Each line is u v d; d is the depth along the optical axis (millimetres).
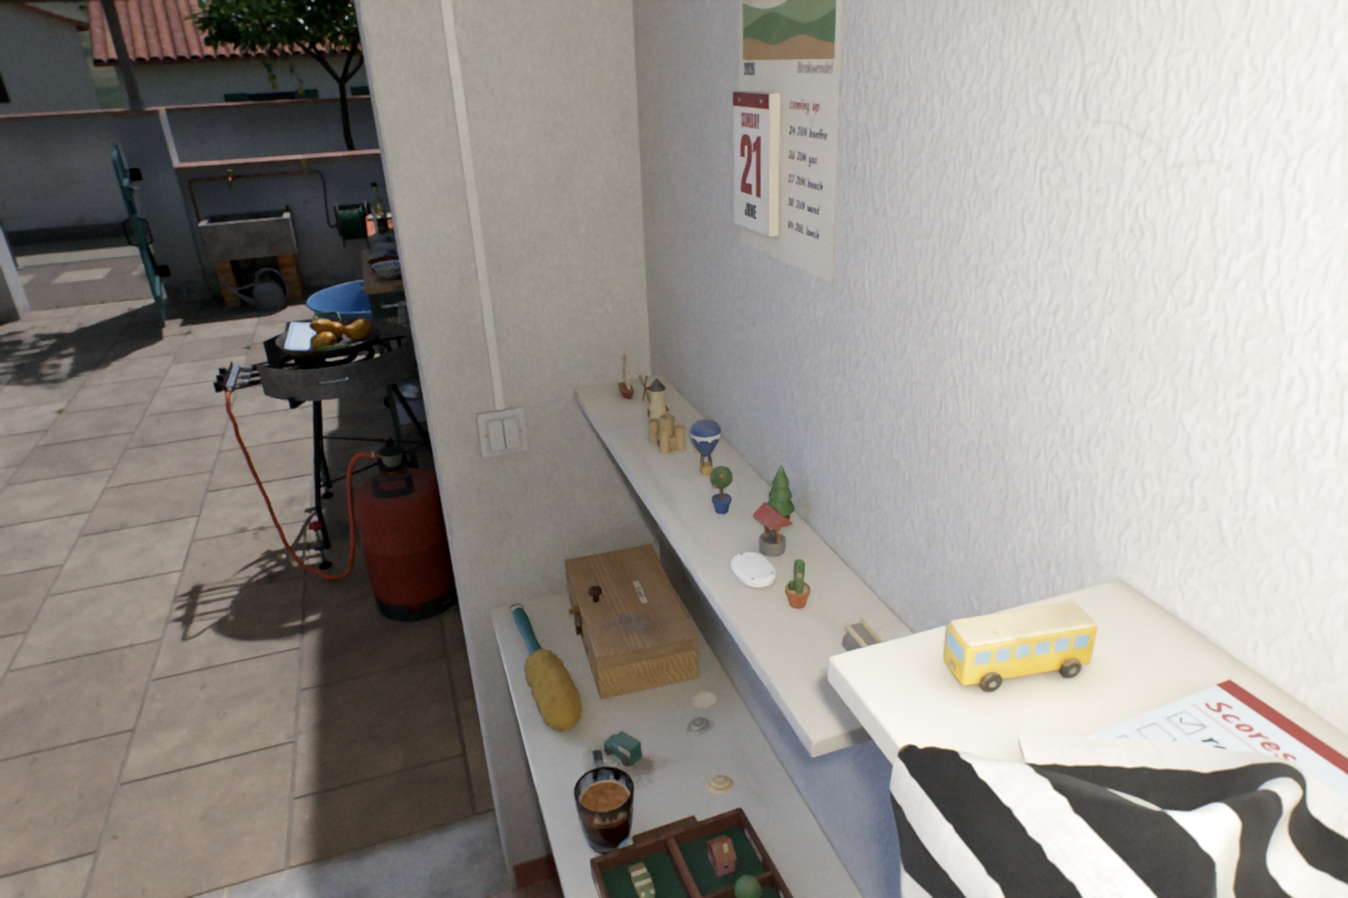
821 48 824
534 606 1658
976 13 618
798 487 1054
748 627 868
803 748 1190
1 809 2280
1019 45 584
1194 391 502
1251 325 461
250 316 6394
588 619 1468
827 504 986
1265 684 484
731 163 1076
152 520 3659
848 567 958
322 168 6809
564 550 1685
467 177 1341
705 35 1083
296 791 2301
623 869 1121
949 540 766
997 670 484
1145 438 541
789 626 867
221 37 8109
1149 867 348
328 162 6806
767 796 1229
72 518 3700
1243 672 493
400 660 2776
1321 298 424
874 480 874
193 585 3204
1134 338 536
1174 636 524
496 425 1519
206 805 2270
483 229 1390
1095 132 537
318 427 3182
